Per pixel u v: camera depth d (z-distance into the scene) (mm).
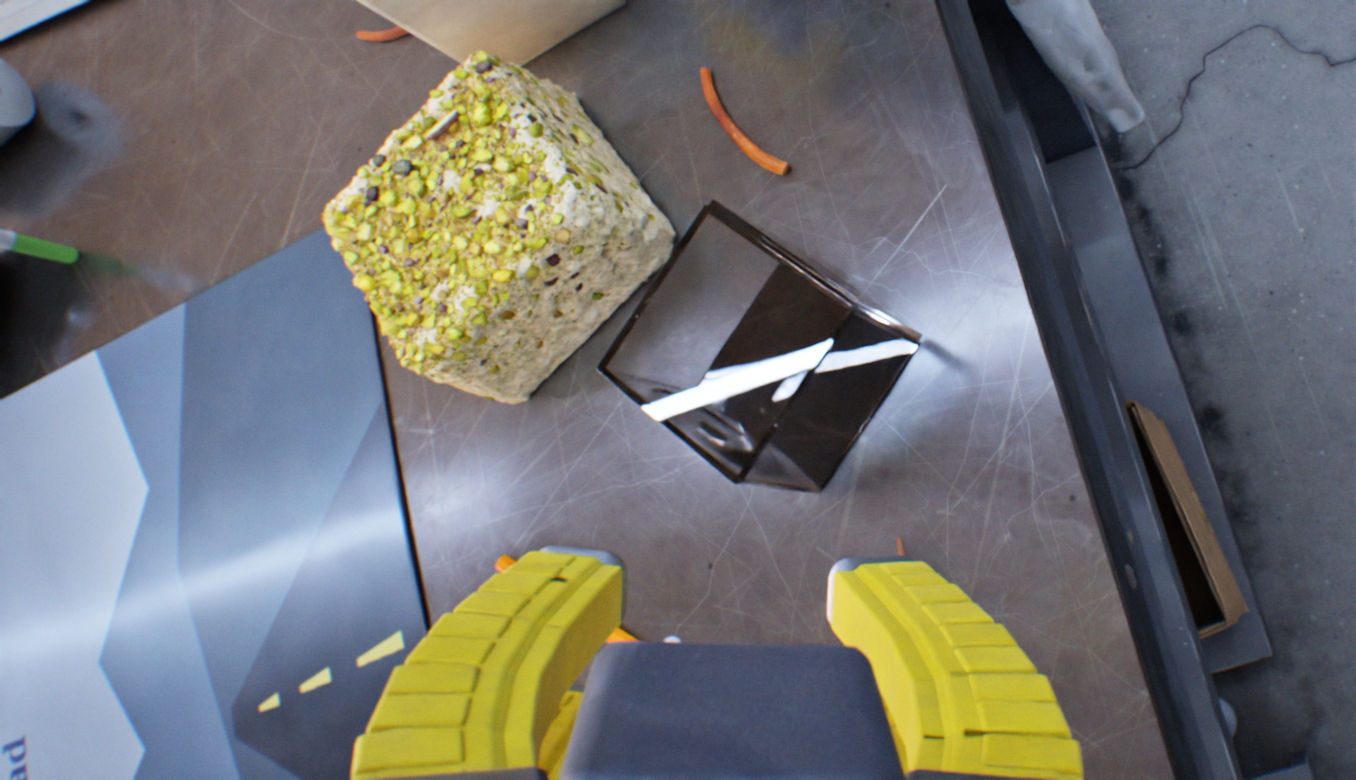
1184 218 1483
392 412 562
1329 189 1435
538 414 535
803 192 521
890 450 479
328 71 636
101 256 662
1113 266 1399
